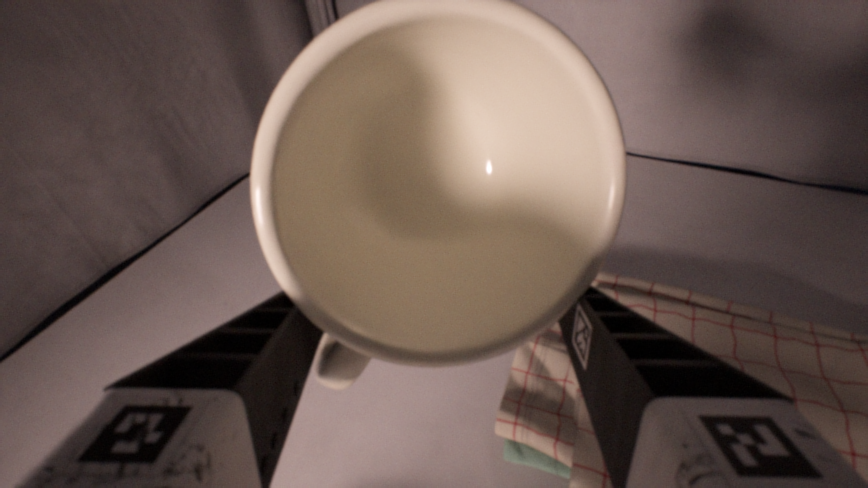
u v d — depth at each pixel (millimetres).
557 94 126
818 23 498
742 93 572
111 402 85
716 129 612
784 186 594
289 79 103
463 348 131
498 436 388
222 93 653
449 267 167
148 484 69
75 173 521
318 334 143
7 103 454
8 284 494
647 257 524
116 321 522
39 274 519
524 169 159
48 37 464
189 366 101
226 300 531
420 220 175
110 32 512
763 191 591
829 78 520
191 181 651
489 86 147
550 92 128
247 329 112
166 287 555
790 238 526
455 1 103
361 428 403
